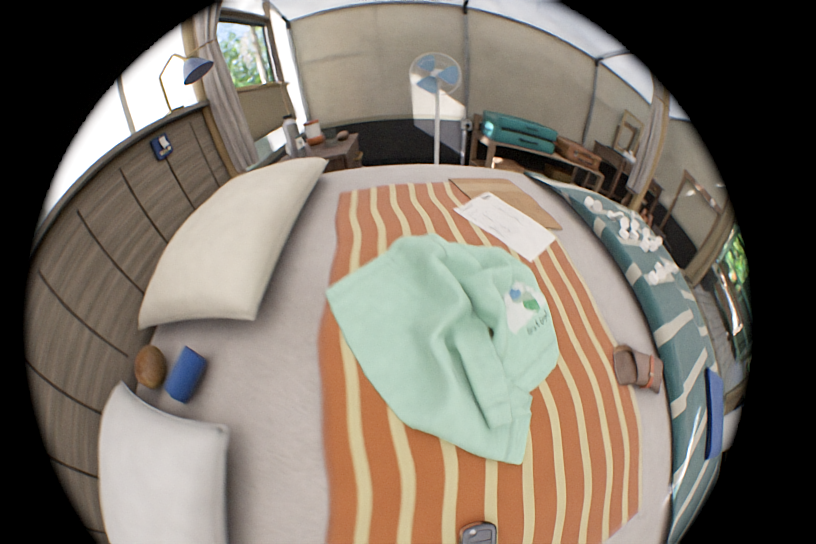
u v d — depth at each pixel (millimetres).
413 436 235
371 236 418
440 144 1607
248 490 202
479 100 1151
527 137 1040
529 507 168
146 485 96
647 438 157
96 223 138
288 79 874
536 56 539
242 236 294
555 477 180
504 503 178
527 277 310
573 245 386
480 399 225
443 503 190
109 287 221
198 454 155
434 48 754
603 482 153
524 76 792
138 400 204
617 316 282
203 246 283
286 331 324
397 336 298
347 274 369
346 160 823
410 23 532
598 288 319
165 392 277
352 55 832
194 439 162
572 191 534
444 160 1759
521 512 167
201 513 120
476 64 827
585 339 268
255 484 208
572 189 541
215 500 145
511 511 171
